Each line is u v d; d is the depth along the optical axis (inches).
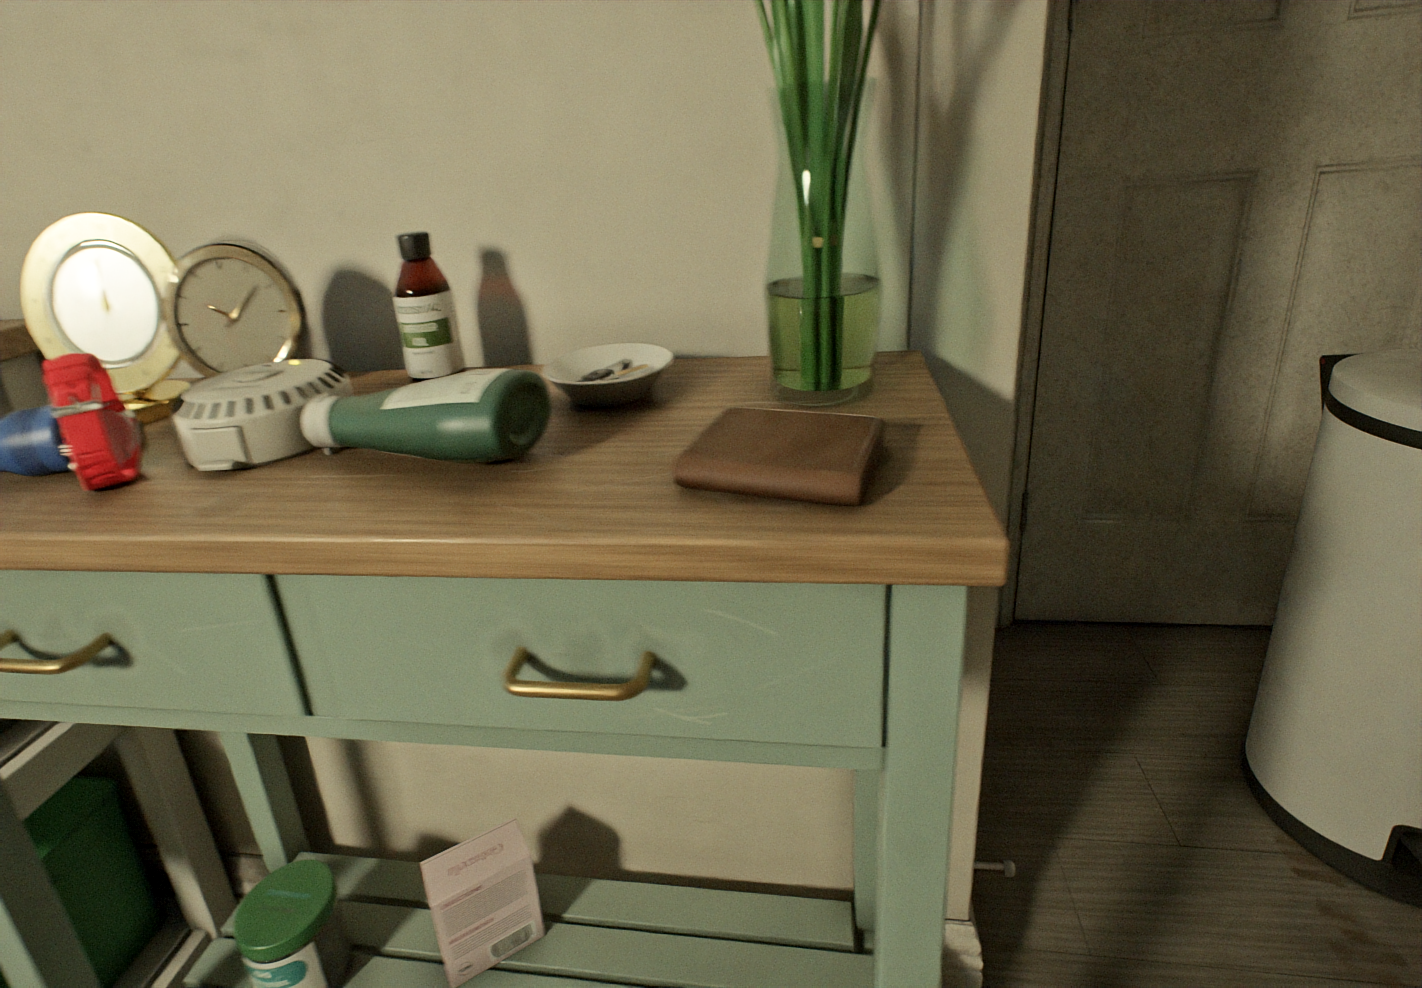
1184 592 60.77
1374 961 37.42
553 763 36.13
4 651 20.32
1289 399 54.70
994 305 25.66
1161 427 56.74
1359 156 48.76
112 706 20.40
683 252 26.75
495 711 18.20
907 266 25.68
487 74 25.76
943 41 23.24
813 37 18.42
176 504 18.86
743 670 16.61
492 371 18.96
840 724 16.68
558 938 33.30
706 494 16.83
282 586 18.25
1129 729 52.40
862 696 16.34
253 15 26.36
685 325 27.66
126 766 37.44
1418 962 37.21
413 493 18.25
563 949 32.83
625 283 27.48
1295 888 41.13
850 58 18.81
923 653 15.77
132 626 19.21
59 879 35.55
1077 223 52.77
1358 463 38.18
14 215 30.65
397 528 16.58
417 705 18.55
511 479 18.52
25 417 20.79
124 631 19.32
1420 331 51.64
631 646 16.88
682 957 32.07
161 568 17.64
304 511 17.82
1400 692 38.43
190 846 39.40
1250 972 37.45
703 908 34.02
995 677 58.31
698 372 25.43
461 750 36.83
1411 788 39.39
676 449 19.38
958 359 26.47
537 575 15.98
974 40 23.09
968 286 25.58
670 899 34.55
